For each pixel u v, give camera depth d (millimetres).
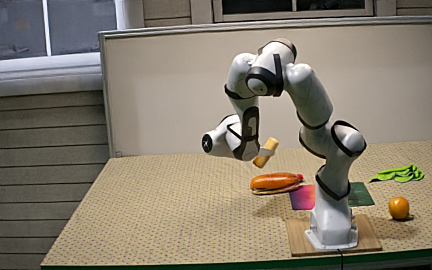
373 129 3253
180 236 2277
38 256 3679
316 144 2087
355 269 2048
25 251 3675
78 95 3441
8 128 3500
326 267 2058
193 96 3252
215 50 3193
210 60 3206
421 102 3210
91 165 3531
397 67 3173
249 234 2257
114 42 3203
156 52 3207
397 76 3184
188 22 3331
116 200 2683
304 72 1937
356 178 2760
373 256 2024
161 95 3257
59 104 3457
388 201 2460
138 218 2470
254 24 3132
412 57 3158
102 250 2187
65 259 2122
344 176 2084
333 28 3143
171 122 3288
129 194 2750
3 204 3609
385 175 2760
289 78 1950
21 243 3663
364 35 3143
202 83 3234
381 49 3156
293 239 2153
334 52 3170
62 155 3524
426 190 2539
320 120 2000
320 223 2085
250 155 2254
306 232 2179
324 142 2056
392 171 2755
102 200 2691
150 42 3196
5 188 3585
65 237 2312
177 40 3189
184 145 3313
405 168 2737
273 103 3244
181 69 3222
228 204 2564
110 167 3156
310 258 2033
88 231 2361
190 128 3291
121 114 3289
